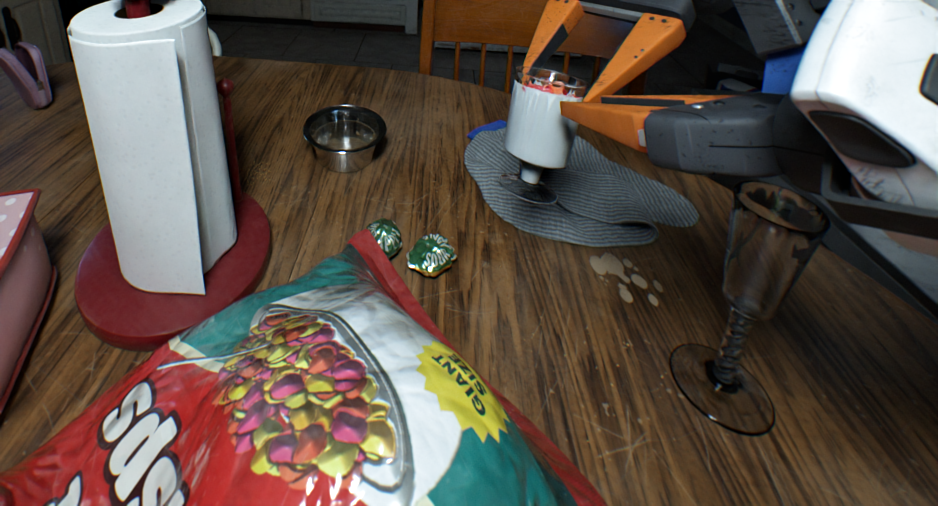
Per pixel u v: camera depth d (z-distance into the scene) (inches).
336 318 13.13
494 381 15.65
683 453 13.68
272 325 14.60
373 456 9.21
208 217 18.48
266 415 10.57
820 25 8.02
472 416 10.11
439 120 30.84
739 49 110.05
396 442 9.42
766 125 9.81
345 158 25.32
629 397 15.10
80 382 15.94
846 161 7.91
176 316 17.24
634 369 15.90
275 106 33.08
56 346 17.14
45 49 78.97
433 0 37.07
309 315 14.05
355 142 28.59
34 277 17.37
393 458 9.20
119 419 13.46
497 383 15.59
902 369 15.70
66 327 17.82
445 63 106.65
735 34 114.01
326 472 9.06
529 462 10.34
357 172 26.03
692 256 20.20
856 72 7.22
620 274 19.42
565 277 19.36
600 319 17.61
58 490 12.34
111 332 16.78
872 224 7.76
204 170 17.91
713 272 19.42
